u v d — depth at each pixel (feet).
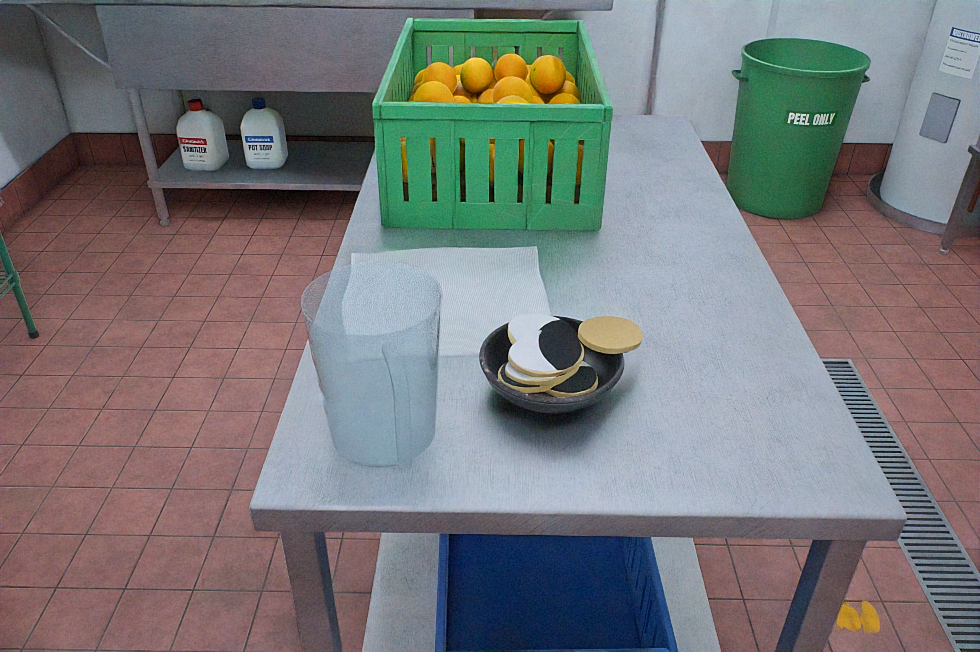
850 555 2.988
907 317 8.929
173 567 6.000
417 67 5.822
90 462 6.915
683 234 4.515
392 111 4.153
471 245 4.384
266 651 5.427
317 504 2.802
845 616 5.696
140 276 9.515
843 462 3.000
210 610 5.692
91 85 11.638
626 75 11.456
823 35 11.114
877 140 11.944
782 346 3.619
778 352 3.581
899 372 8.087
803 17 10.985
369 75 9.306
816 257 10.051
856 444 3.083
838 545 2.958
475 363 3.492
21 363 8.077
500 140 4.246
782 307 3.891
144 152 10.035
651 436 3.110
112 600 5.754
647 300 3.932
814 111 10.006
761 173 10.684
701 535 2.843
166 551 6.124
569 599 4.885
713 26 11.066
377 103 4.139
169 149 12.134
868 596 5.841
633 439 3.095
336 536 6.261
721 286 4.049
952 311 9.040
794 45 11.011
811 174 10.551
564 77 5.195
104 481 6.729
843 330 8.704
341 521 2.827
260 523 2.838
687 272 4.162
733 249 4.374
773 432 3.136
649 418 3.199
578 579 5.008
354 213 4.697
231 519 6.395
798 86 9.864
